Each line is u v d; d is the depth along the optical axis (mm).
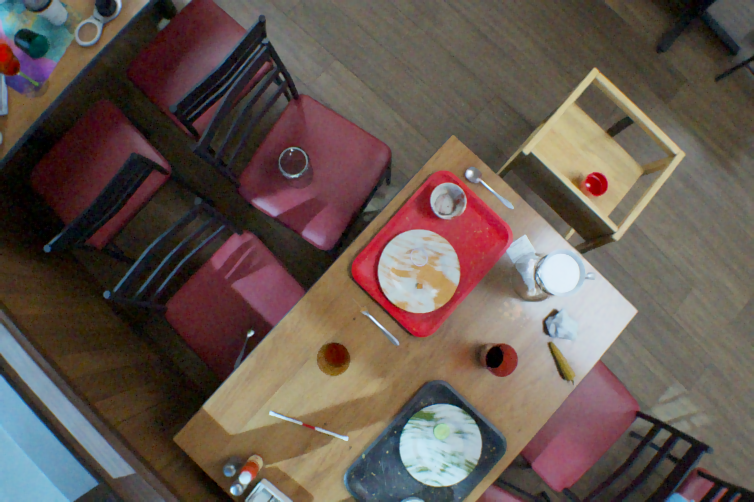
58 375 1411
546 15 2416
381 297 1551
